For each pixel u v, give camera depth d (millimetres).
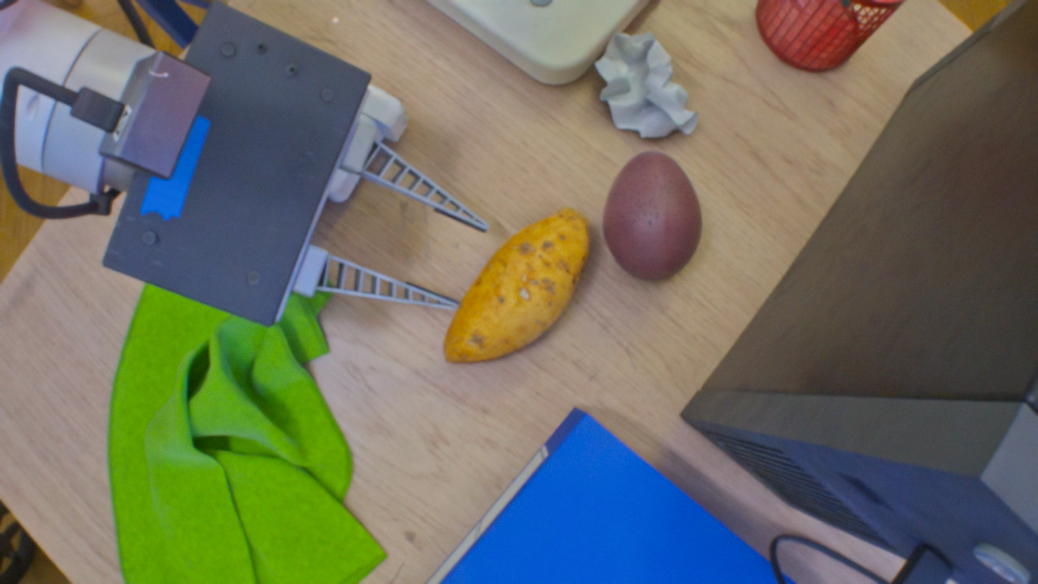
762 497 400
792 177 426
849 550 394
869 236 301
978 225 197
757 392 301
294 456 389
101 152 228
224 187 286
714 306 416
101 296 418
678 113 416
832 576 392
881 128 431
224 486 386
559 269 373
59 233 425
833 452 195
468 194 426
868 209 332
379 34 441
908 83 436
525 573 321
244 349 396
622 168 392
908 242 248
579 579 320
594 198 425
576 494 326
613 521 324
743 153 429
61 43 245
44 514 399
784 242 421
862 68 437
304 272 328
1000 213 187
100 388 410
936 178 264
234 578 386
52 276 421
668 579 320
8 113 197
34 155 255
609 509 325
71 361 413
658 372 411
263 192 294
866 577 392
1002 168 205
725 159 428
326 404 408
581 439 329
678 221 364
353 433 407
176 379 374
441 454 405
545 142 430
